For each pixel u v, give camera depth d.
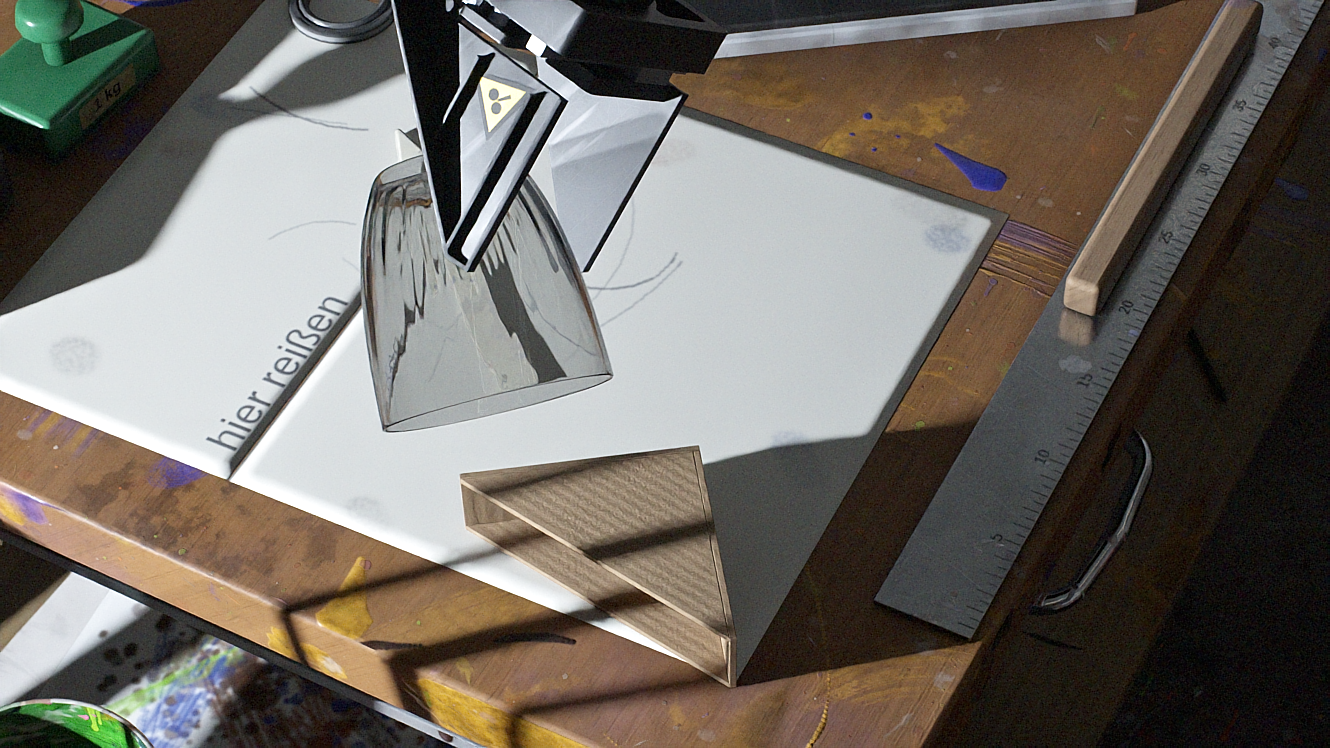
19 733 1.263
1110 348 1.315
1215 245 1.361
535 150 1.011
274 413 1.299
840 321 1.331
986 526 1.249
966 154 1.401
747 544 1.248
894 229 1.369
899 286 1.345
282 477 1.275
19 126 1.393
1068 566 2.046
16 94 1.395
